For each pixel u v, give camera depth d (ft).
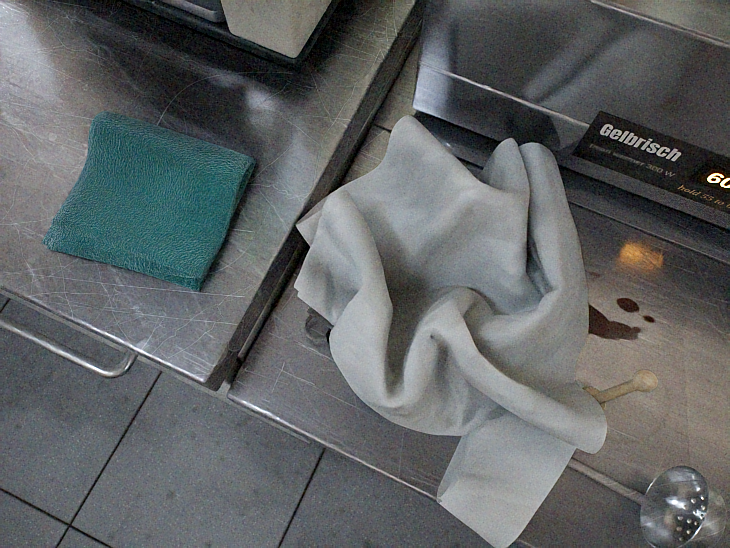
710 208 1.459
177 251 1.324
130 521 3.882
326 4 1.444
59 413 4.115
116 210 1.360
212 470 3.988
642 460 1.356
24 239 1.360
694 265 1.519
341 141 1.462
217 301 1.311
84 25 1.568
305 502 3.921
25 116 1.472
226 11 1.362
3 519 3.888
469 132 1.653
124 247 1.327
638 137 1.347
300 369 1.424
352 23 1.575
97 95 1.494
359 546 3.833
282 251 1.376
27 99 1.489
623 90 1.248
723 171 1.321
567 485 1.337
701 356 1.439
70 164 1.427
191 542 3.840
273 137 1.455
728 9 1.083
